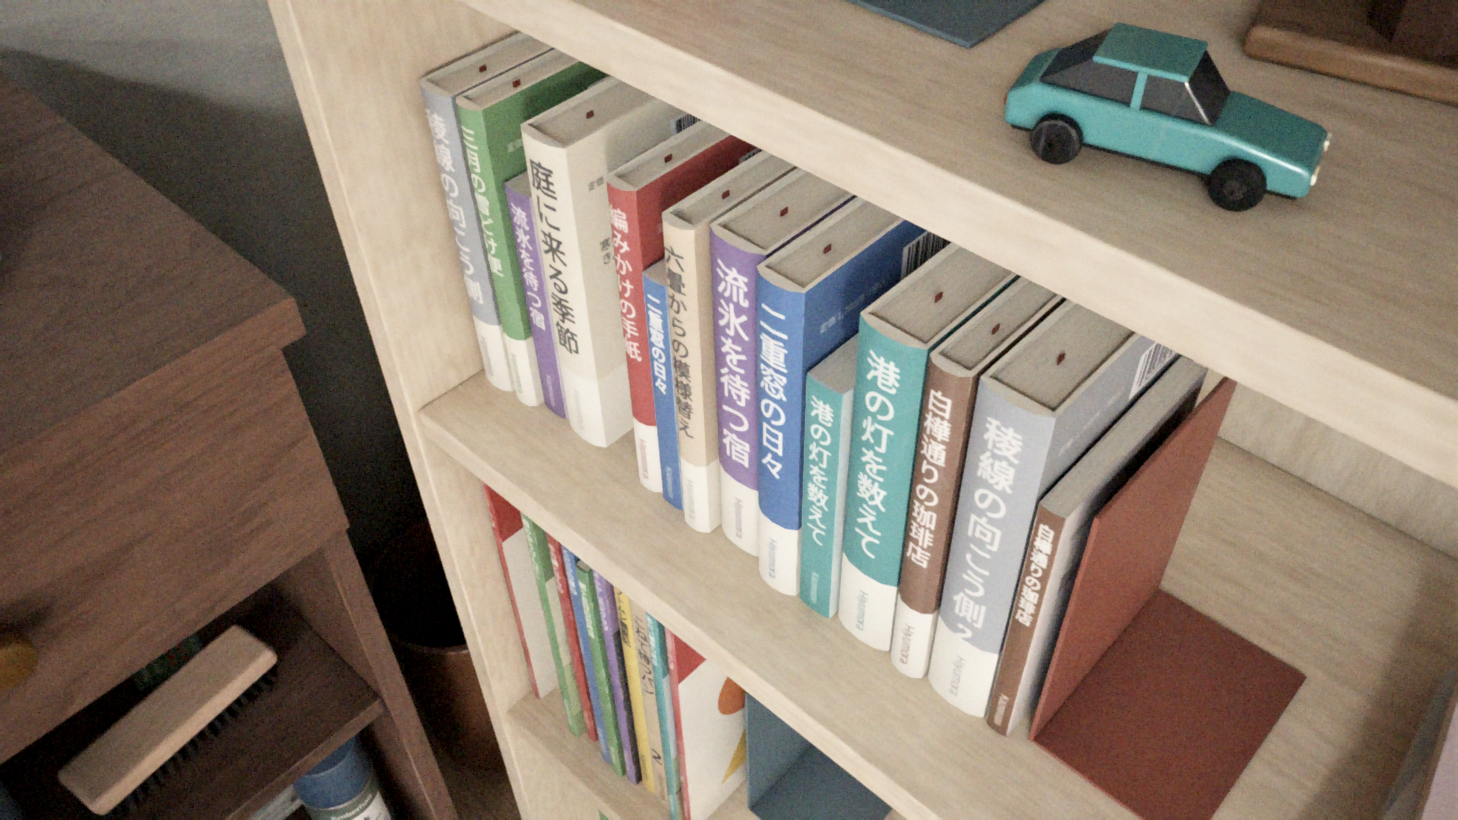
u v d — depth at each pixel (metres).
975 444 0.426
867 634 0.549
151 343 0.622
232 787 0.878
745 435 0.534
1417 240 0.276
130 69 0.980
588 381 0.613
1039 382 0.410
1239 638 0.551
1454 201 0.287
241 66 1.051
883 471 0.470
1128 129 0.288
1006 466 0.418
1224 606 0.566
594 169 0.534
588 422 0.637
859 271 0.466
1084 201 0.289
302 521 0.744
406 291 0.621
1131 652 0.546
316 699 0.930
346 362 1.305
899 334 0.424
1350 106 0.318
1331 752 0.511
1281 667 0.539
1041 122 0.294
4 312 0.642
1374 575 0.578
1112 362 0.412
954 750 0.515
